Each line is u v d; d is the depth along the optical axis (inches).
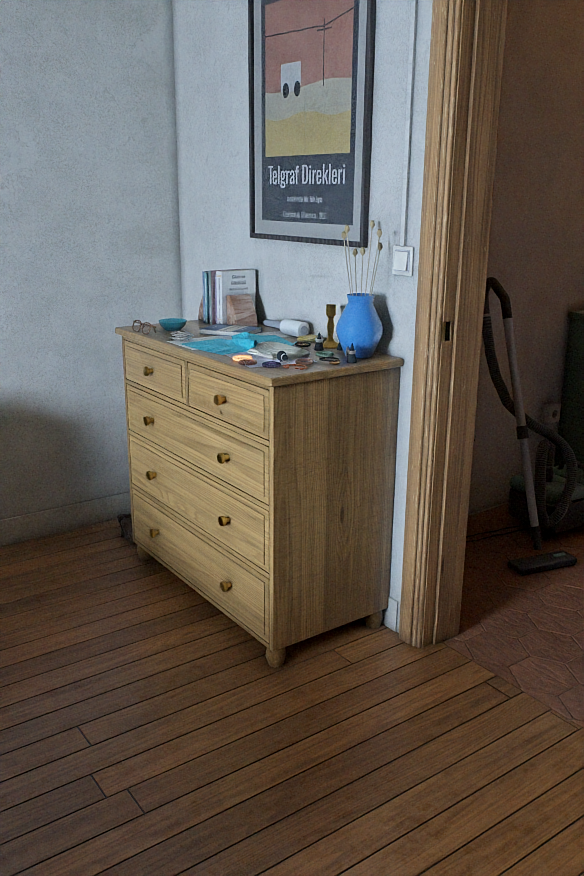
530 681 92.75
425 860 67.76
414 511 95.13
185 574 108.73
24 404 123.46
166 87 124.38
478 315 89.82
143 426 111.80
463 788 75.97
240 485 92.82
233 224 118.15
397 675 93.66
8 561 121.47
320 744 81.85
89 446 131.53
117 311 128.66
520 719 86.01
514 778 77.35
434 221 85.13
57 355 124.63
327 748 81.27
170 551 111.43
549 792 75.56
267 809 73.19
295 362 89.55
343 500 93.86
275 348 94.82
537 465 123.84
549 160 130.37
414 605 98.21
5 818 71.89
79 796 74.57
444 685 91.82
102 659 96.34
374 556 99.34
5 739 82.21
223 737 82.80
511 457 143.75
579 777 77.53
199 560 104.51
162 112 124.98
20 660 96.01
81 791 75.19
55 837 69.82
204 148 121.16
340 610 98.13
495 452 140.70
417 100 85.16
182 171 127.62
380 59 88.53
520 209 129.16
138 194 125.95
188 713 86.53
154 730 83.76
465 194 84.17
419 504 94.64
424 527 94.63
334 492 92.70
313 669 94.69
